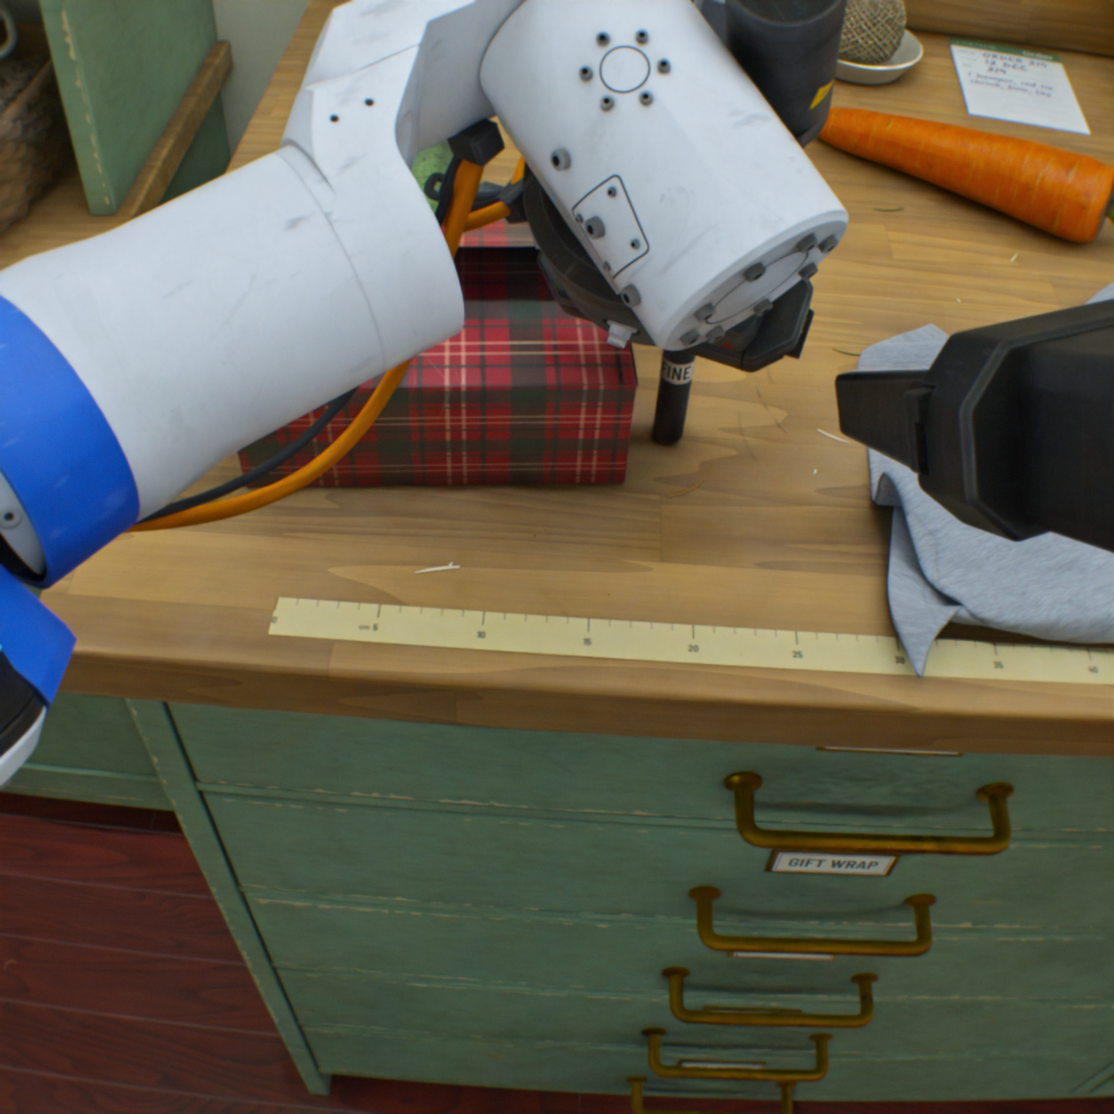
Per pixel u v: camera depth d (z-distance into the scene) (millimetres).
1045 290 760
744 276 306
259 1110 1220
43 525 257
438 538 594
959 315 736
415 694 547
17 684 259
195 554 580
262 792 704
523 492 617
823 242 321
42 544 261
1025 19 999
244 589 567
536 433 592
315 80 294
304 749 660
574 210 327
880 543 604
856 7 905
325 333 284
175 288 269
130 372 264
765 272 305
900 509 613
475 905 813
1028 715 539
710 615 569
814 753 635
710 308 312
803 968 875
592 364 580
